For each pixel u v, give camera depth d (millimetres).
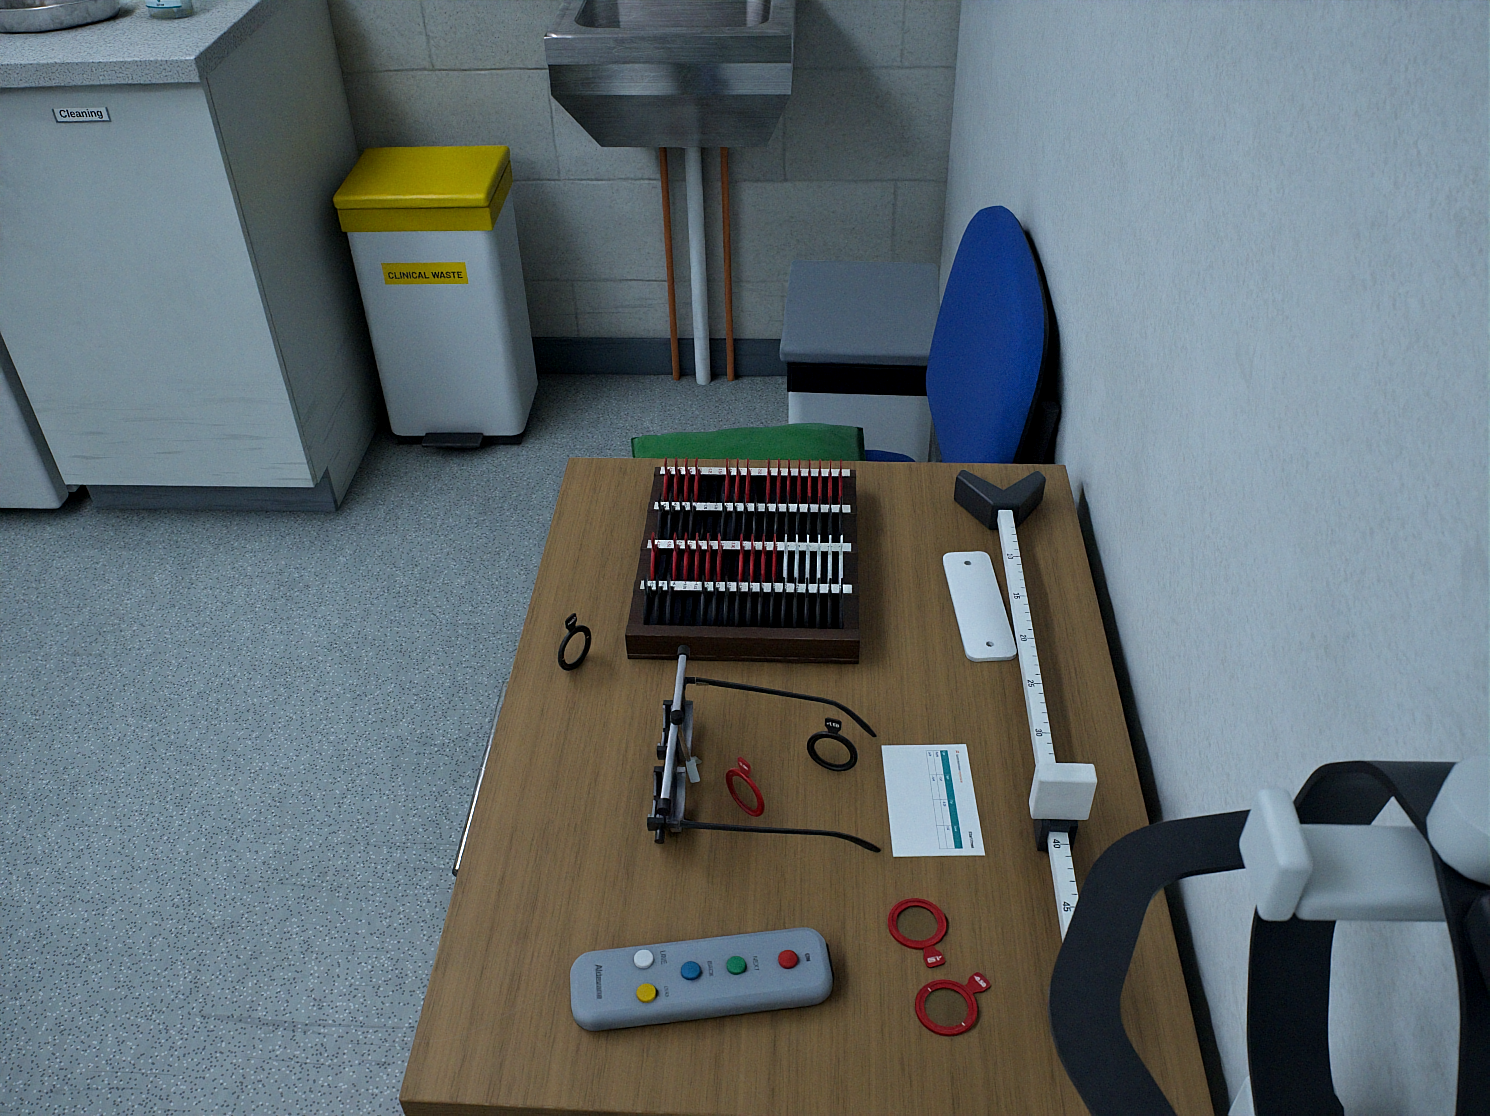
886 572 1097
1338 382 618
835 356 1856
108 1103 1576
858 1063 755
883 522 1149
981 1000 785
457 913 842
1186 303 879
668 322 2789
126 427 2326
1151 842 491
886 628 1043
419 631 2236
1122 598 1051
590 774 931
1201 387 843
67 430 2337
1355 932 584
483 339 2496
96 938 1763
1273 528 705
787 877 859
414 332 2492
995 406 1333
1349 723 598
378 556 2397
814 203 2595
